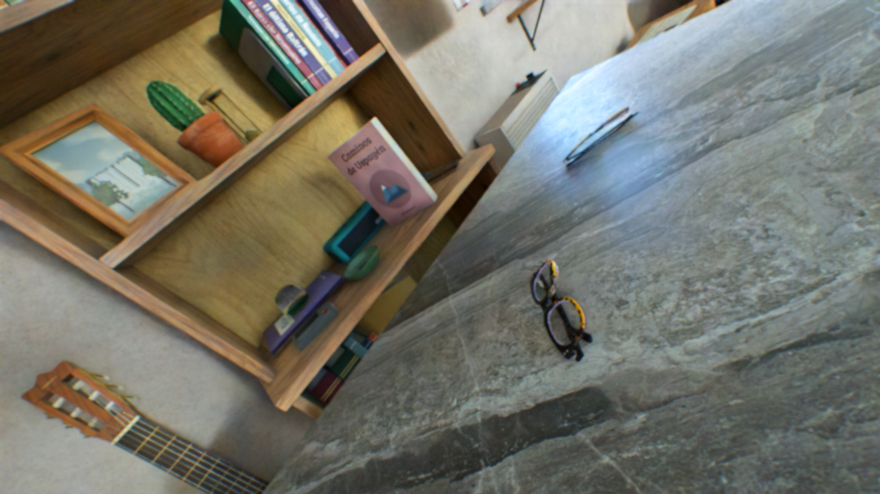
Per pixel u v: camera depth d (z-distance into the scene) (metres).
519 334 0.404
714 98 0.497
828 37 0.441
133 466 0.716
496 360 0.397
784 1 0.567
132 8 0.573
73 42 0.543
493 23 1.325
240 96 0.803
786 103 0.405
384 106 0.921
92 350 0.676
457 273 0.589
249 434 0.846
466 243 0.647
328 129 0.928
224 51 0.782
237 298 0.807
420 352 0.495
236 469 0.691
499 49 1.347
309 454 0.485
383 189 0.796
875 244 0.253
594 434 0.278
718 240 0.333
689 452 0.234
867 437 0.192
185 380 0.766
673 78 0.611
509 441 0.318
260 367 0.626
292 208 0.877
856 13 0.441
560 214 0.526
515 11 1.327
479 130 1.291
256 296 0.831
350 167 0.772
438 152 0.944
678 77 0.603
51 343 0.643
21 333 0.620
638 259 0.375
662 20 1.745
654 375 0.282
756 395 0.234
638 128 0.565
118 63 0.671
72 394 0.625
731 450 0.222
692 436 0.239
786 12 0.541
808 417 0.211
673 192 0.414
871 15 0.422
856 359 0.216
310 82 0.728
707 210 0.366
